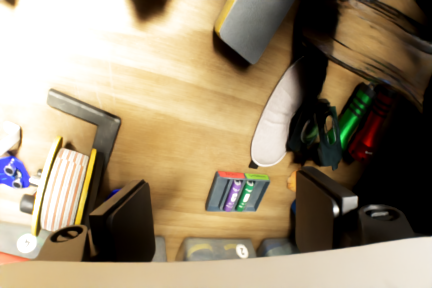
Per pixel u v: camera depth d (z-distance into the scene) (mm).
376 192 2216
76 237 59
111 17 263
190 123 367
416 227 3399
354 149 465
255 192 489
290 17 313
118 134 347
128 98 321
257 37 284
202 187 449
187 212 478
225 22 267
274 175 481
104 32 269
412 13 349
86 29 262
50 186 241
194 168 418
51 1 236
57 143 258
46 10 239
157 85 322
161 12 274
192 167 416
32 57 261
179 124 363
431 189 1879
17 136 293
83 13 252
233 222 535
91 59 282
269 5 266
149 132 358
